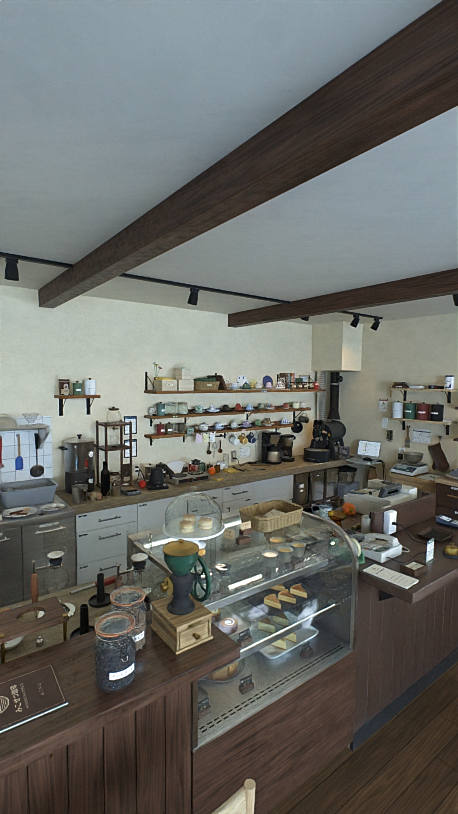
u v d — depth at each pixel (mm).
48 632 1455
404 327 4474
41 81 940
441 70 733
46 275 2723
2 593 2621
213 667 1090
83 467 3220
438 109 825
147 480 3721
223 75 916
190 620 1131
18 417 3138
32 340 3169
